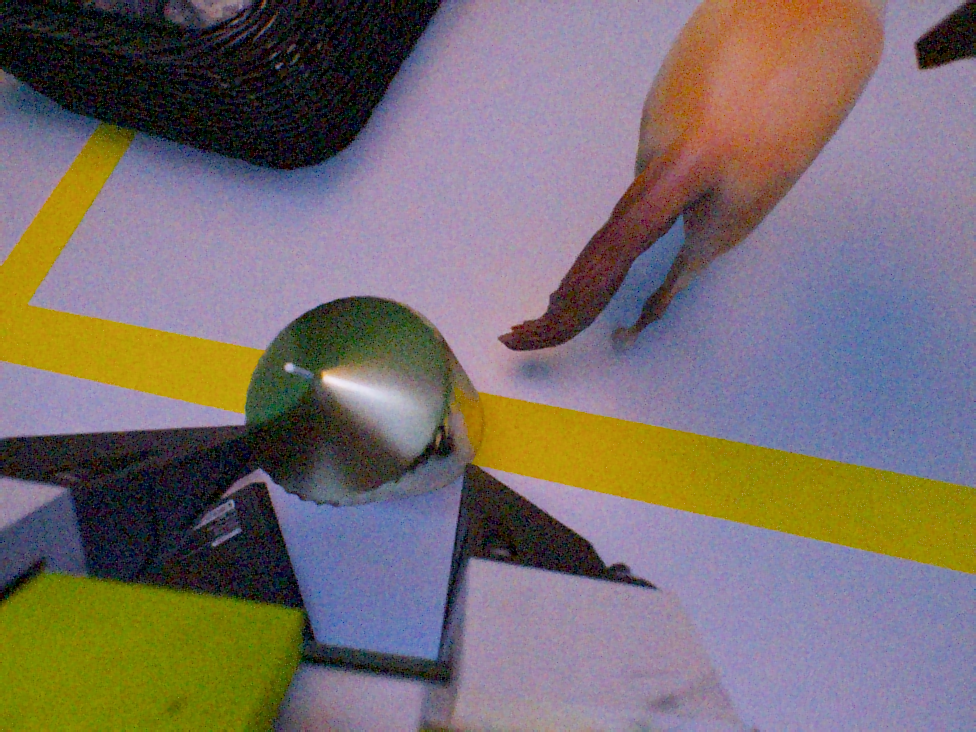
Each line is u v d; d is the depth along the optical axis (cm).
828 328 18.7
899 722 13.8
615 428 17.8
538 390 18.7
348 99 22.9
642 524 16.5
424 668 6.1
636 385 18.5
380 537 17.0
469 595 5.9
